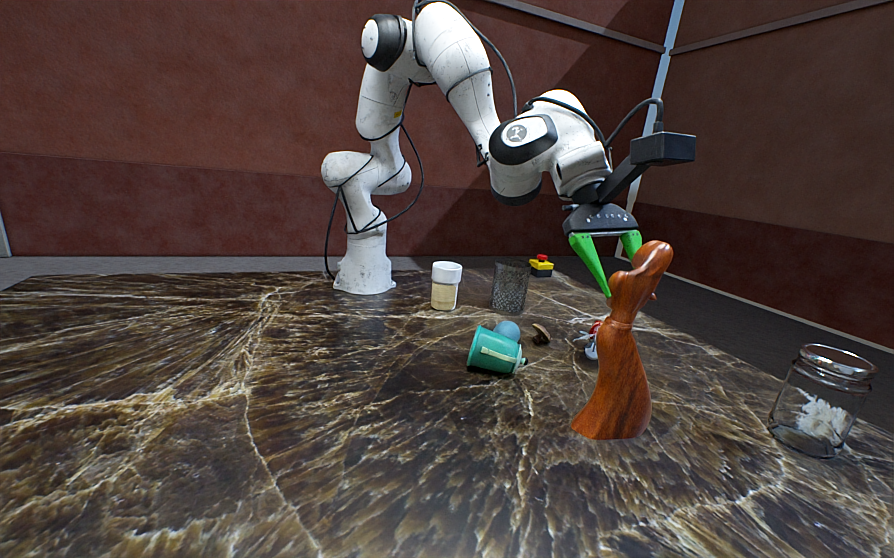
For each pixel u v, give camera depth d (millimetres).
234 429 508
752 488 501
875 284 3341
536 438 552
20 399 521
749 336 3210
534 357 792
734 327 3388
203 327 771
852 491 514
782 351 2969
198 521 382
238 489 421
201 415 527
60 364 606
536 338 850
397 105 890
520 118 583
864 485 527
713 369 823
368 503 421
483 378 693
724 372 814
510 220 5027
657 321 1076
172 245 3673
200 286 981
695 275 4876
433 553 375
